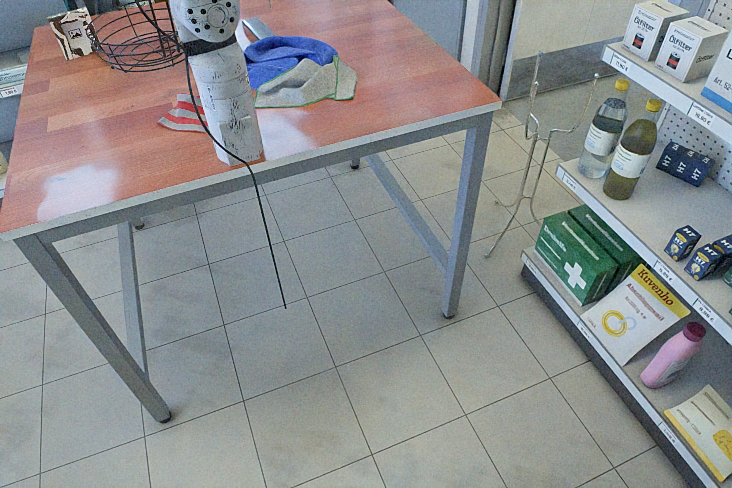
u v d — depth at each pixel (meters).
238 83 0.849
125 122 1.070
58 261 0.958
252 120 0.917
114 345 1.158
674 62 1.075
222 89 0.840
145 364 1.374
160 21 1.437
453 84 1.137
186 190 0.934
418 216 1.724
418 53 1.245
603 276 1.451
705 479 1.193
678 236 1.160
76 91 1.172
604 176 1.415
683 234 1.149
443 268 1.570
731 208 1.312
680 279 1.152
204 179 0.933
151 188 0.913
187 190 0.935
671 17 1.074
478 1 2.304
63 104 1.133
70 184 0.930
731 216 1.291
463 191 1.283
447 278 1.563
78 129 1.058
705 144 1.384
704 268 1.117
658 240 1.239
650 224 1.279
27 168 0.969
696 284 1.141
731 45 0.945
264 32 1.299
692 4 1.341
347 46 1.282
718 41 1.028
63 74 1.235
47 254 0.922
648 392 1.340
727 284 1.137
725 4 1.230
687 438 1.238
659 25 1.081
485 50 2.397
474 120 1.107
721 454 1.169
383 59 1.228
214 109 0.869
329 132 1.018
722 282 1.142
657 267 1.208
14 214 0.876
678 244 1.167
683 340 1.213
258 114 1.073
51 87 1.191
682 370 1.381
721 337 1.449
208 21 0.741
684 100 1.042
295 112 1.074
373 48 1.271
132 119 1.077
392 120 1.042
